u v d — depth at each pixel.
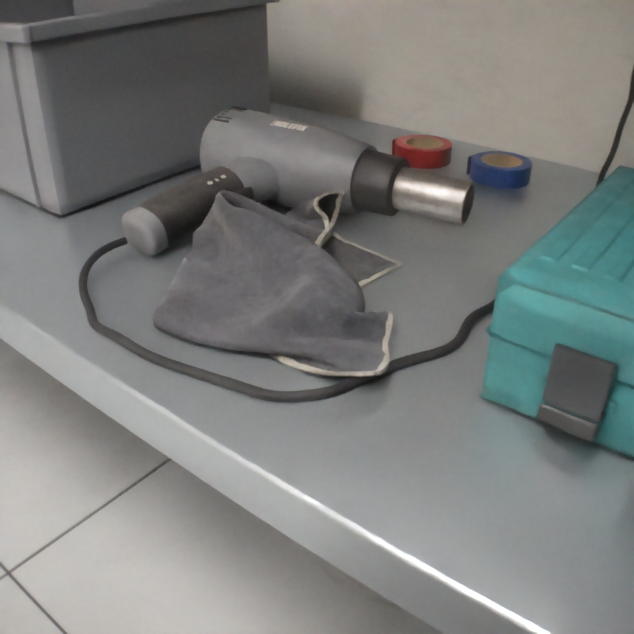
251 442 0.332
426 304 0.447
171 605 0.489
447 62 0.791
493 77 0.762
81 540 0.542
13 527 0.551
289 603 0.492
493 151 0.674
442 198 0.512
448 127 0.828
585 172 0.678
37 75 0.515
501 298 0.324
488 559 0.268
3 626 0.466
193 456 0.351
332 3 0.857
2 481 0.599
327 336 0.401
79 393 0.418
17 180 0.601
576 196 0.618
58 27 0.505
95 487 0.595
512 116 0.767
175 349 0.403
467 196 0.535
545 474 0.310
